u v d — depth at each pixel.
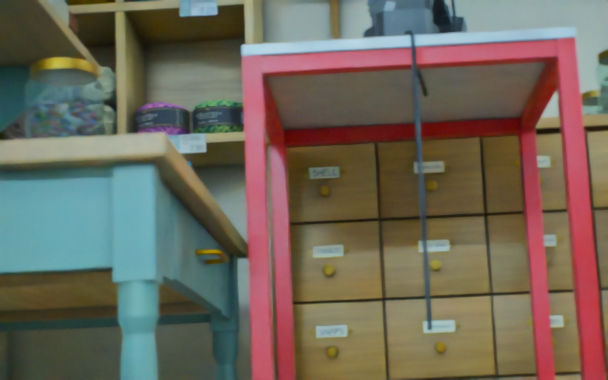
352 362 2.104
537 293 2.018
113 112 2.441
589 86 2.614
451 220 2.142
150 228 1.381
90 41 2.645
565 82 1.634
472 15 2.659
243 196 2.610
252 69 1.662
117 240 1.380
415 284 2.124
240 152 2.496
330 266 2.120
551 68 1.708
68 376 2.557
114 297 1.908
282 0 2.690
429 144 2.171
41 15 1.988
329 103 1.939
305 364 2.108
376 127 2.090
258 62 1.663
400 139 2.099
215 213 1.794
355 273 2.134
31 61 2.234
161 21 2.533
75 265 1.392
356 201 2.158
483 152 2.163
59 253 1.396
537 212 2.044
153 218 1.383
